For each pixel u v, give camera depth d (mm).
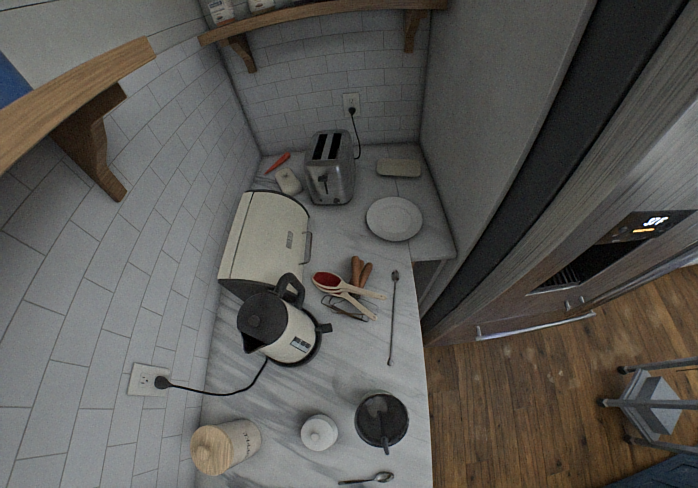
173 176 535
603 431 812
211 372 592
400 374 549
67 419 200
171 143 518
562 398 1005
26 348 173
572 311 584
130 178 395
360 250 772
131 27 326
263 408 530
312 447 416
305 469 434
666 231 259
